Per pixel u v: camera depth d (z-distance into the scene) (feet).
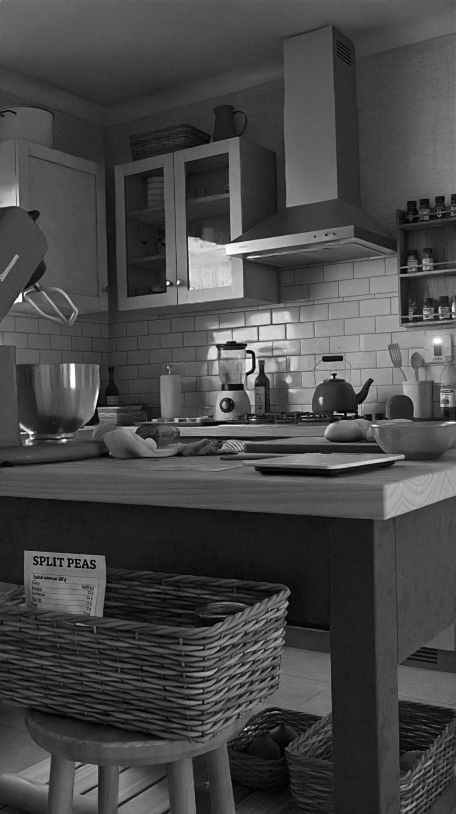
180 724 3.077
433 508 4.124
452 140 11.320
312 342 12.579
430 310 11.337
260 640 3.392
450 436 4.519
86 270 12.950
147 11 10.948
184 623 3.891
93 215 13.103
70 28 11.380
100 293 13.171
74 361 14.118
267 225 11.574
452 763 5.419
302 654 10.630
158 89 13.750
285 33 11.738
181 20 11.242
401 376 11.793
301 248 11.192
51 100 13.731
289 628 10.965
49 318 5.791
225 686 3.143
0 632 3.469
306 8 10.984
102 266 13.220
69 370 5.366
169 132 12.903
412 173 11.652
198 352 13.769
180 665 3.276
